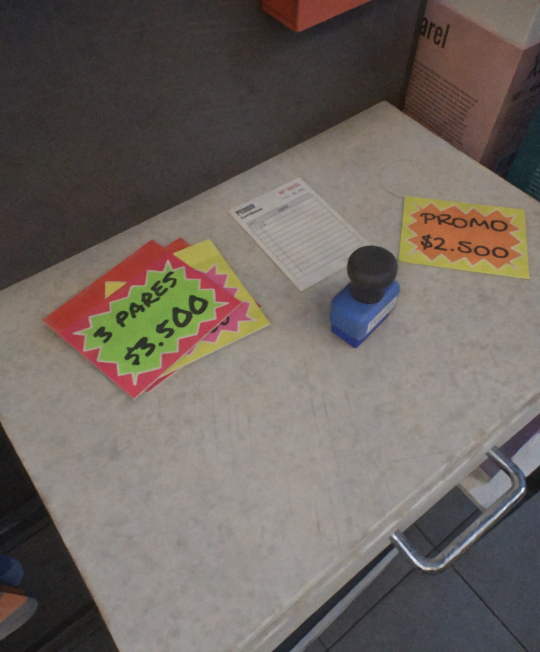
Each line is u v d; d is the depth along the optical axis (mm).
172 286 418
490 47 531
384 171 499
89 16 331
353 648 1072
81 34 334
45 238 414
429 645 1076
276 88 457
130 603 301
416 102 640
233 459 345
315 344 394
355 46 483
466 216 464
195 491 334
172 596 302
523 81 542
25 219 393
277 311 410
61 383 376
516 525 1200
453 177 493
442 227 457
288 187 486
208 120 435
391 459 345
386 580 1138
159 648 289
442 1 555
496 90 546
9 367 384
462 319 406
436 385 375
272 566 310
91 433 356
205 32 384
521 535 1189
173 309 406
